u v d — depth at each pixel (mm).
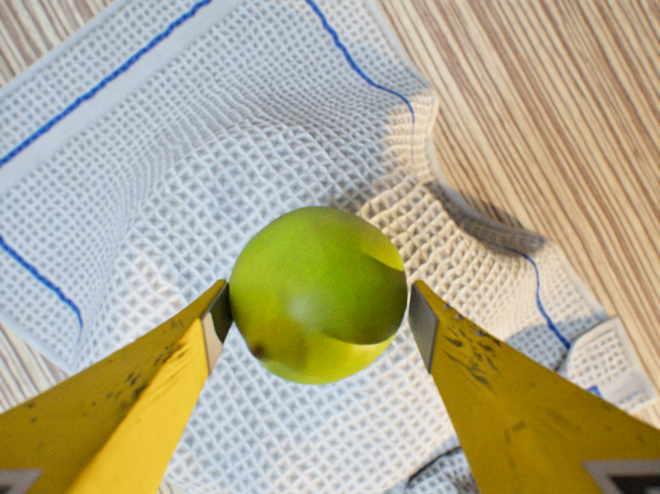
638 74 290
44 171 257
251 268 105
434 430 192
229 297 116
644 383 280
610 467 52
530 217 283
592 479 51
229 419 188
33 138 257
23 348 258
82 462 52
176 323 91
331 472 188
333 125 204
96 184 259
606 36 289
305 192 178
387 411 182
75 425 58
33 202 257
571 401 66
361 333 99
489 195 281
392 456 189
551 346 280
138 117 262
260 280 101
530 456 56
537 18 285
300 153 186
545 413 63
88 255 253
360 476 189
